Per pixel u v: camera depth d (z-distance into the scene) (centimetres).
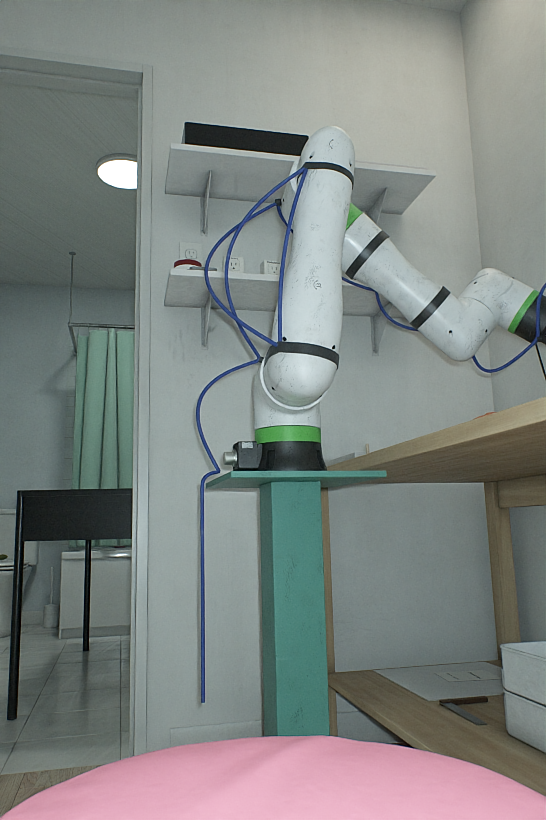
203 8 216.6
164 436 188.4
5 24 200.3
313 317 113.2
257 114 213.9
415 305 139.4
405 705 144.0
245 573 186.5
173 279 174.8
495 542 197.3
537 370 191.6
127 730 204.6
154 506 184.3
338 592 191.5
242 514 189.4
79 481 410.7
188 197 203.3
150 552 181.8
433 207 222.5
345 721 184.5
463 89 234.2
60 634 384.8
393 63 229.5
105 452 405.3
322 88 221.2
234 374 196.4
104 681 273.0
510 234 206.2
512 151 205.9
